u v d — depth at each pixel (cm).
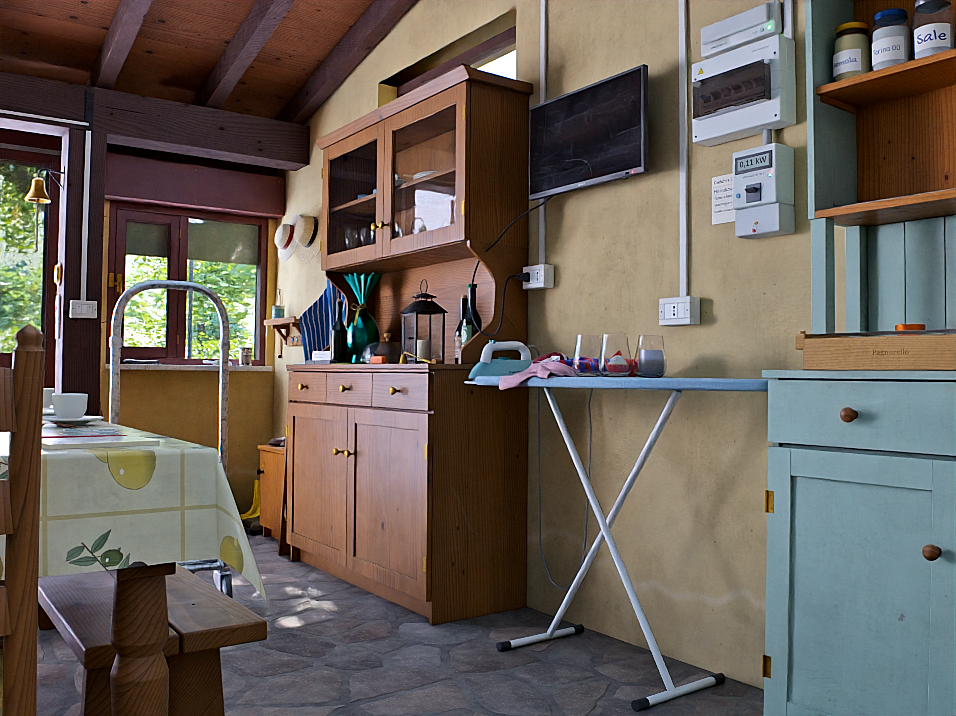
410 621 293.9
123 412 461.7
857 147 209.2
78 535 103.1
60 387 402.9
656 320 264.7
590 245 289.9
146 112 425.6
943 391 157.9
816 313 197.3
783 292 227.6
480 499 301.0
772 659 187.0
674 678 239.2
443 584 291.3
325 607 309.8
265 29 389.2
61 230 411.4
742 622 235.6
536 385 250.3
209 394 490.2
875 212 188.8
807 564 181.5
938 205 179.5
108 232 458.0
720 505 243.1
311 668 244.7
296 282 489.6
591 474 287.1
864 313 205.4
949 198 172.2
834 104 201.8
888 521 166.9
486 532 302.4
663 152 263.5
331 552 346.7
